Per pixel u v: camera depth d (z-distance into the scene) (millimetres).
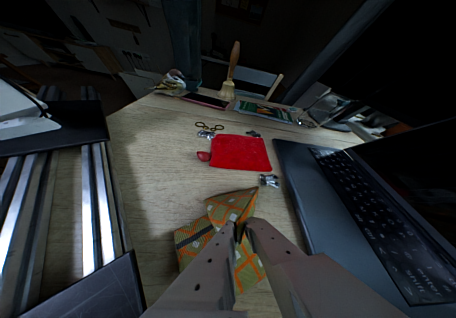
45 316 55
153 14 1198
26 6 1094
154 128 197
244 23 1210
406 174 169
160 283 82
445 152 147
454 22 182
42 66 1583
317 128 342
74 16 1203
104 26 1317
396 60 239
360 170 214
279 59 1482
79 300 59
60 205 102
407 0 243
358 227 132
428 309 94
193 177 147
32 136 118
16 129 110
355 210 147
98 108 171
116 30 1342
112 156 142
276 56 1465
